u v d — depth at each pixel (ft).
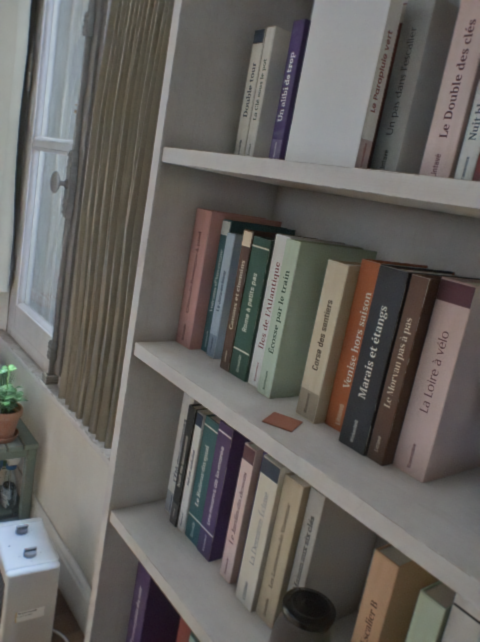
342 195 2.526
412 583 1.965
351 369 2.046
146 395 2.864
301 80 2.070
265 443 1.970
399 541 1.531
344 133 1.900
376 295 1.882
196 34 2.475
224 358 2.554
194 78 2.528
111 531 2.980
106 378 3.481
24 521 5.162
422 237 2.296
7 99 6.091
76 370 3.838
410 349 1.786
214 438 2.645
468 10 1.708
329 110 1.956
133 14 3.267
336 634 2.370
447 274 2.086
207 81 2.570
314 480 1.783
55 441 5.787
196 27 2.466
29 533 5.012
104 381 3.571
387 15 1.764
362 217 2.541
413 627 1.763
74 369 3.857
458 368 1.735
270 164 1.957
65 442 5.572
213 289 2.718
